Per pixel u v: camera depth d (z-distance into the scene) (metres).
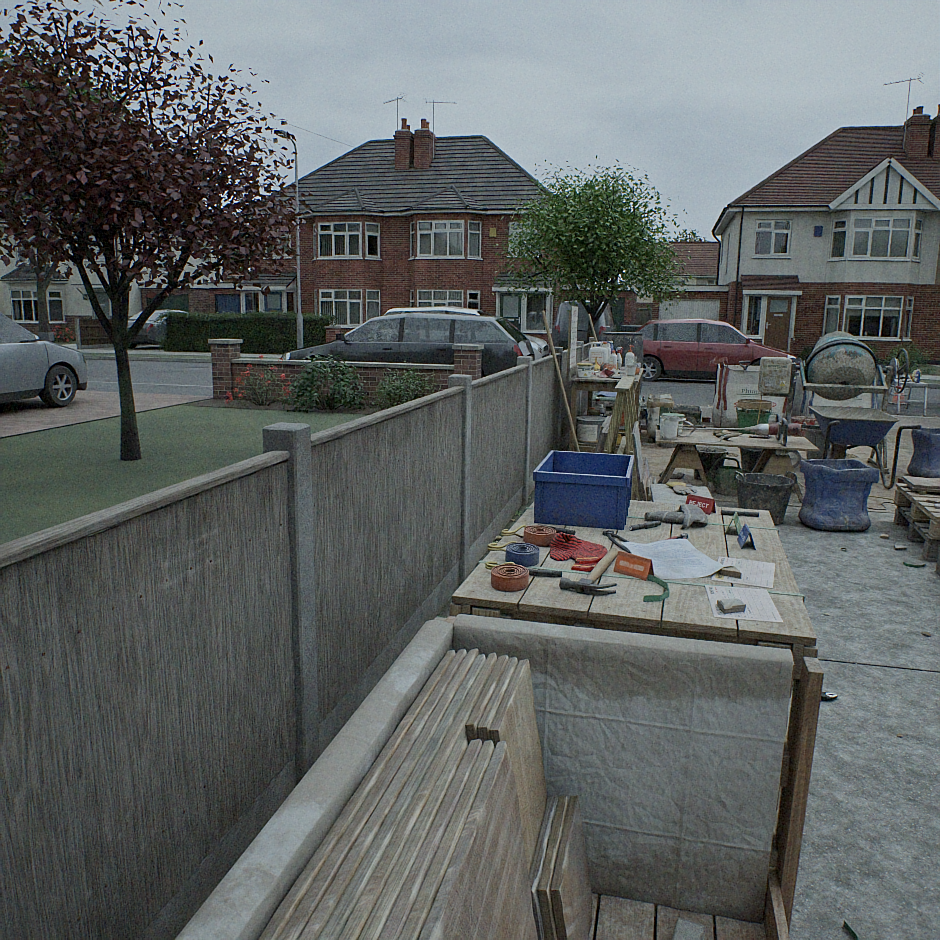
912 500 4.940
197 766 1.714
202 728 1.723
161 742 1.572
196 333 25.417
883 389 6.994
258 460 1.898
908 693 2.917
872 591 4.024
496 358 13.191
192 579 1.652
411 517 3.140
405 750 1.238
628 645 1.586
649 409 8.704
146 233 5.676
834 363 7.069
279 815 1.022
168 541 1.560
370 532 2.685
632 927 1.620
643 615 1.701
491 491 4.644
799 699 1.557
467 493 3.943
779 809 1.741
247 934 0.837
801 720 1.522
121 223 6.526
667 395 9.306
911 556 4.631
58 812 1.297
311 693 2.228
